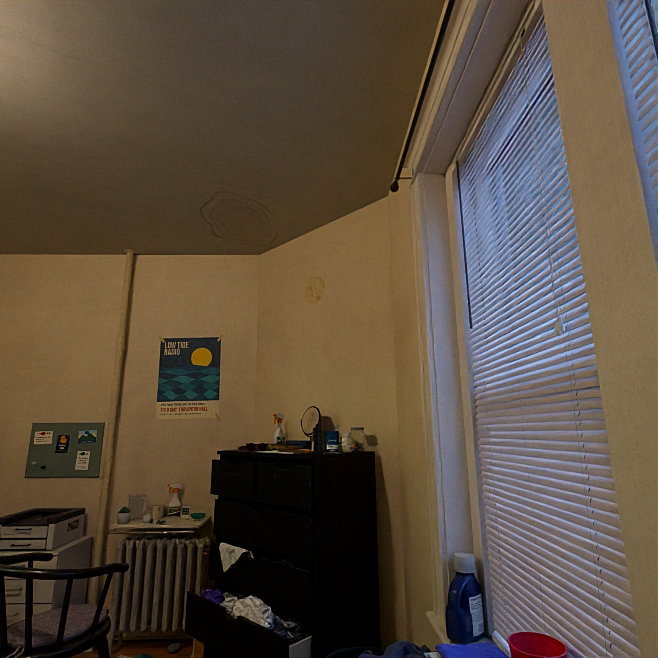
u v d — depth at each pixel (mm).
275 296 3232
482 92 1316
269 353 3171
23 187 2496
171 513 2936
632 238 697
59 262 3420
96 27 1514
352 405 2539
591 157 802
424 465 1716
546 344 989
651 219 666
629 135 703
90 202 2663
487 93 1296
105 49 1601
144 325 3316
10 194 2568
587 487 843
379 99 1850
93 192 2552
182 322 3328
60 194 2571
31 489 3030
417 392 1836
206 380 3226
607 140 757
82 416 3151
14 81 1744
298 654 1795
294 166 2314
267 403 3094
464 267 1540
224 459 2534
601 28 773
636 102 715
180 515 3010
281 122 1984
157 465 3083
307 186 2503
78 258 3431
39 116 1938
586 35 816
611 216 747
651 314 657
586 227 817
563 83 893
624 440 716
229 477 2348
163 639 2799
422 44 1589
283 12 1464
